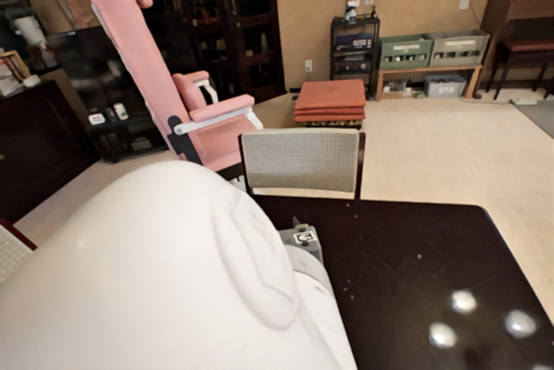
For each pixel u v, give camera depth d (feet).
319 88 7.495
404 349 1.335
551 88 6.947
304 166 3.062
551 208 4.176
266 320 0.173
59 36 5.736
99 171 7.171
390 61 8.006
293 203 2.337
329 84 7.665
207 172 0.232
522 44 6.604
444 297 1.515
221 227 0.178
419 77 8.811
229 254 0.168
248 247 0.185
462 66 7.308
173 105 3.218
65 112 6.820
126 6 2.662
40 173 6.341
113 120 6.740
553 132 5.820
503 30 7.052
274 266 0.205
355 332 1.431
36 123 6.203
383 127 7.061
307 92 7.371
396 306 1.512
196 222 0.169
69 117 6.931
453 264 1.671
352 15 7.259
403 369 1.268
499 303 1.445
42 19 7.896
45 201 6.319
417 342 1.352
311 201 2.327
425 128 6.728
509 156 5.377
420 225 1.956
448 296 1.516
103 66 6.359
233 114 3.344
